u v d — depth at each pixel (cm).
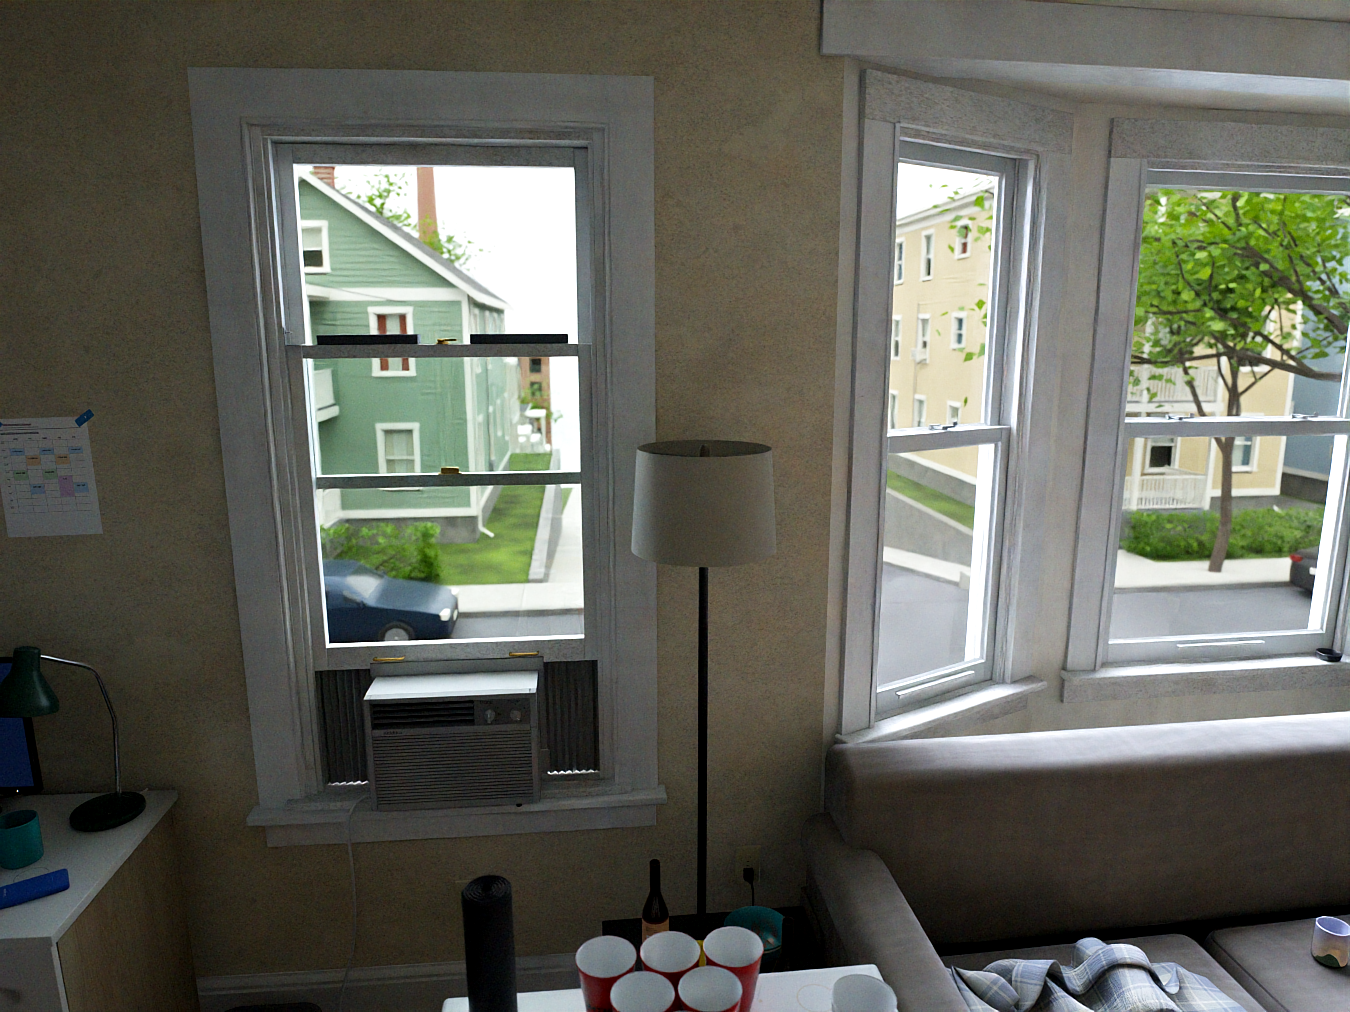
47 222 190.7
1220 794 218.2
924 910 209.1
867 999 135.5
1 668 185.4
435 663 222.7
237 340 198.2
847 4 198.9
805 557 225.6
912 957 171.4
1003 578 266.9
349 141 199.0
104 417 199.9
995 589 268.4
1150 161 254.0
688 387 213.8
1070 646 279.7
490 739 212.8
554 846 233.4
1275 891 219.4
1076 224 255.3
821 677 232.6
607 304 206.0
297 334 208.1
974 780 211.6
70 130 187.7
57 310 194.4
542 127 197.7
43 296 193.5
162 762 217.1
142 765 216.7
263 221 195.9
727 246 208.3
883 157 211.5
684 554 183.3
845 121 206.1
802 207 208.5
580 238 211.1
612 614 220.8
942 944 210.4
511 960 138.9
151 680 212.8
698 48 199.0
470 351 209.8
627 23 196.3
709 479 180.7
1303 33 211.8
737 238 208.2
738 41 199.7
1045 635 280.0
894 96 210.1
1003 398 261.1
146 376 199.3
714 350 212.8
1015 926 211.6
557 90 195.6
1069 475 270.3
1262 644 290.8
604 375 211.1
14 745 188.9
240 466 203.6
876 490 228.6
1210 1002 181.6
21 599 205.6
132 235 193.2
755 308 211.9
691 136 202.6
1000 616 269.3
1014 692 265.6
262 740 216.8
